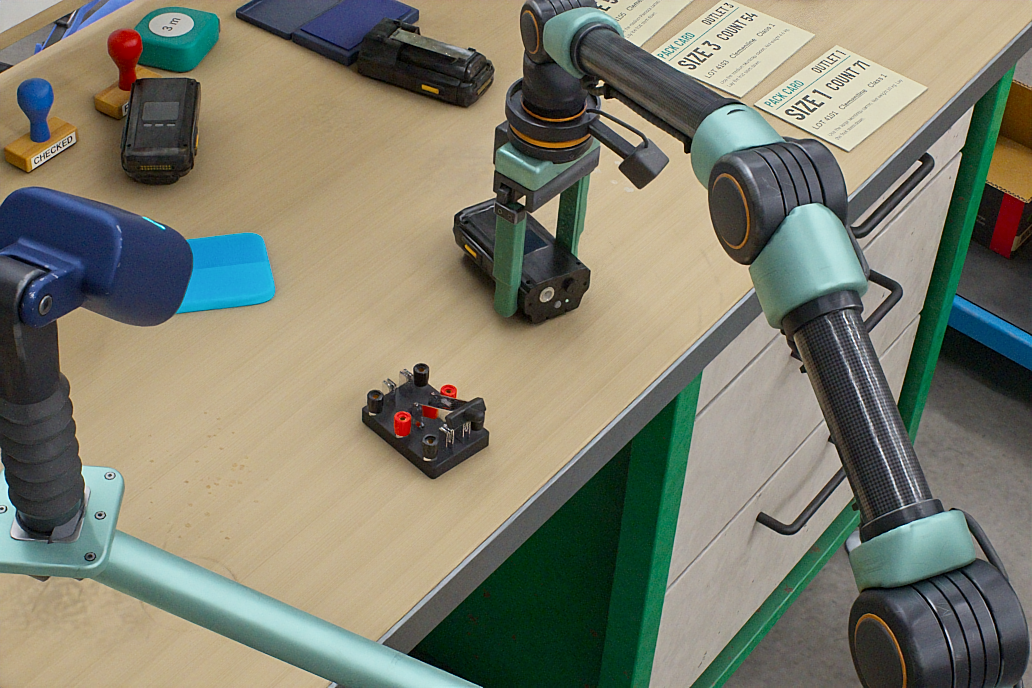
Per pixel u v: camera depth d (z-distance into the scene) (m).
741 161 0.978
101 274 0.720
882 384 0.956
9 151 1.503
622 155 1.272
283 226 1.472
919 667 0.892
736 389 1.680
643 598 1.678
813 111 1.642
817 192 0.978
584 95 1.273
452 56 1.609
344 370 1.344
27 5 1.595
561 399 1.333
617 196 1.529
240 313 1.386
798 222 0.969
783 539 2.061
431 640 2.034
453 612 1.974
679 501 1.628
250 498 1.239
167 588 0.812
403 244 1.462
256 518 1.225
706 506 1.762
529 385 1.343
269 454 1.273
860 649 0.937
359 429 1.297
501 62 1.678
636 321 1.406
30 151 1.502
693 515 1.741
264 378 1.332
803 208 0.972
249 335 1.368
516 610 1.895
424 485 1.259
